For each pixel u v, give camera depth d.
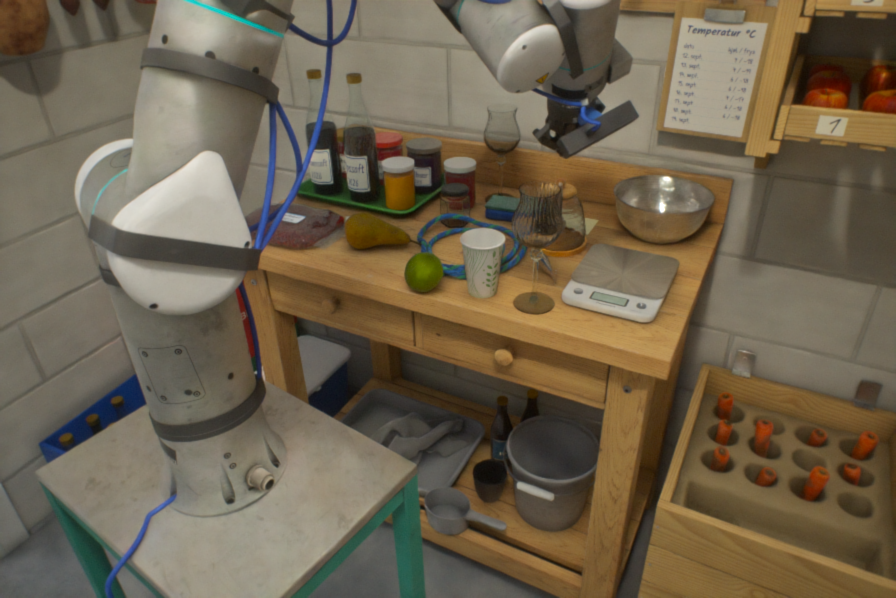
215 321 0.695
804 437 1.556
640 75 1.381
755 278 1.473
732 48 1.225
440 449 1.843
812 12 0.874
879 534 1.281
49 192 1.681
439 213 1.516
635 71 1.382
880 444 1.486
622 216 1.351
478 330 1.244
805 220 1.364
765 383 1.562
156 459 0.874
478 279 1.172
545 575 1.531
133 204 0.553
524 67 0.821
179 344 0.681
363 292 1.278
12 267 1.641
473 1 0.832
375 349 2.089
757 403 1.596
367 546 1.787
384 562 1.743
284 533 0.767
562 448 1.704
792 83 1.043
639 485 1.738
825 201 1.329
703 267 1.272
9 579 1.728
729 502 1.390
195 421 0.734
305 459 0.867
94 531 0.793
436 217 1.428
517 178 1.611
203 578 0.720
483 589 1.668
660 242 1.348
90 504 0.812
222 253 0.588
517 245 1.349
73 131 1.701
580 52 0.856
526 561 1.551
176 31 0.525
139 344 0.683
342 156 1.660
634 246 1.354
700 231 1.404
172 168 0.552
